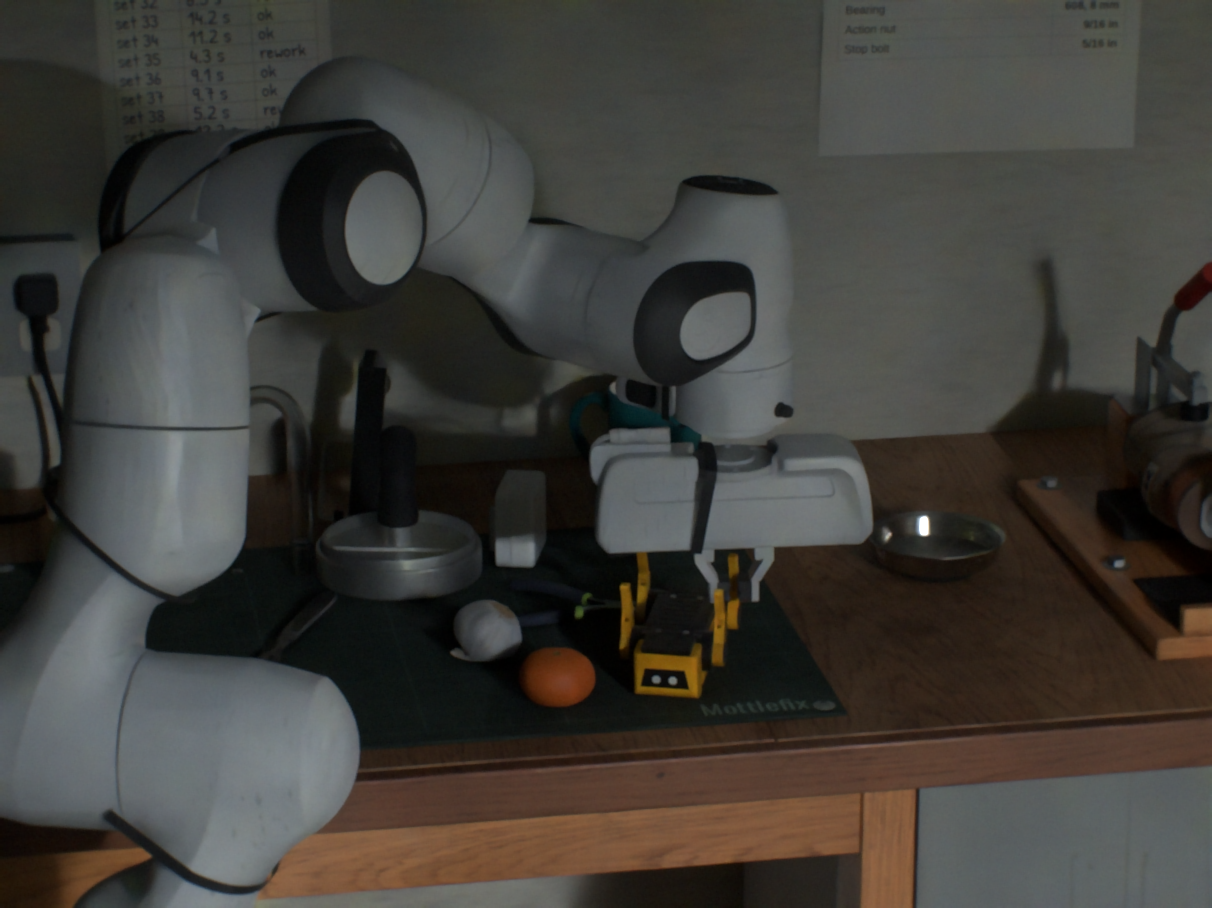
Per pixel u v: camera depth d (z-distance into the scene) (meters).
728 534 2.595
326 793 2.089
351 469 2.946
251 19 2.940
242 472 2.111
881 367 3.142
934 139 3.080
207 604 2.764
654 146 3.040
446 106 2.240
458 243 2.270
